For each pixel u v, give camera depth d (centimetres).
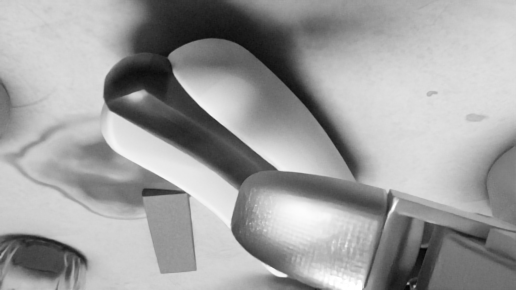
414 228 11.9
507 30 19.7
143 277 38.5
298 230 10.8
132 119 16.8
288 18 19.5
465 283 9.6
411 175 27.3
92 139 25.5
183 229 32.1
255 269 36.9
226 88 16.6
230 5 19.1
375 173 27.3
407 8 19.0
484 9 19.0
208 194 22.0
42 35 20.5
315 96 22.8
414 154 25.9
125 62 16.3
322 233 10.7
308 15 19.4
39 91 23.0
